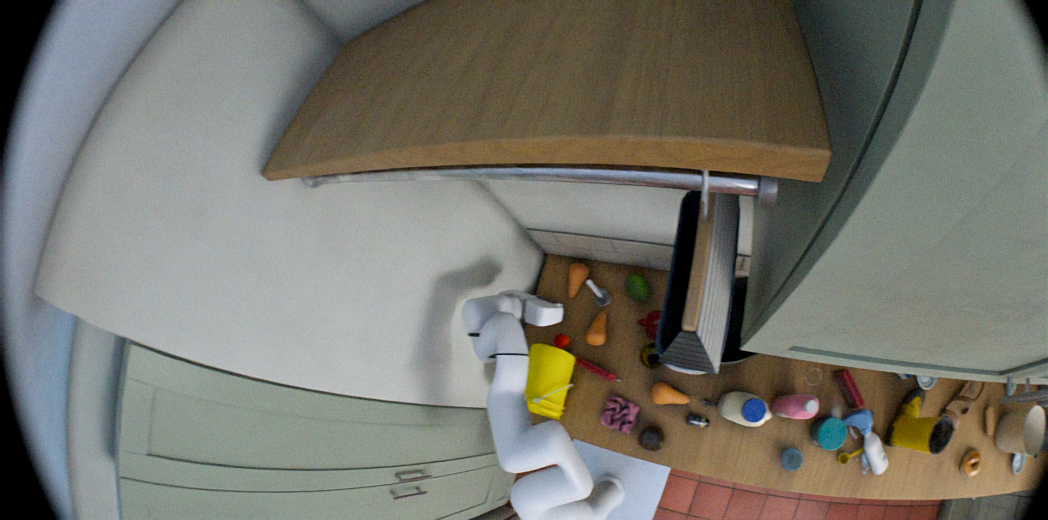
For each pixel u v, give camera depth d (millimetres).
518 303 852
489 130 200
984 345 166
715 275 290
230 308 415
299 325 537
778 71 135
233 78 358
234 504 485
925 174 79
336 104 357
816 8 138
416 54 307
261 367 467
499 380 664
